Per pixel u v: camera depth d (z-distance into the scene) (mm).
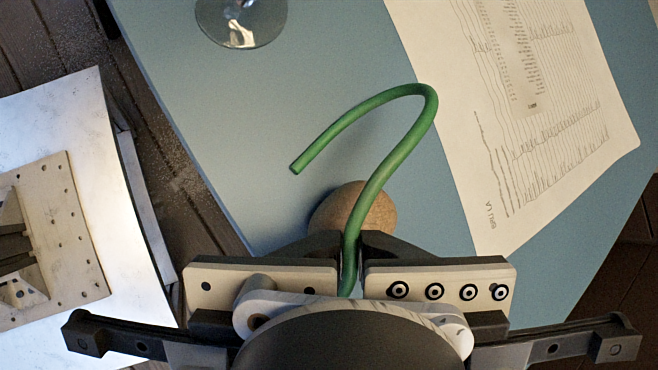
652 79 417
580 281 322
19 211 425
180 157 972
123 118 698
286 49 224
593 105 343
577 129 326
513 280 96
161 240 819
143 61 194
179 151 972
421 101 256
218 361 89
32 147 449
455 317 78
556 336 88
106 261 485
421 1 261
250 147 214
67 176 461
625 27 396
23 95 444
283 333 68
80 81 478
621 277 727
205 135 206
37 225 440
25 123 445
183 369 81
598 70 354
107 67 905
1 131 431
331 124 232
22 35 813
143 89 941
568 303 313
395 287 98
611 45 376
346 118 226
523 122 293
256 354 66
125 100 923
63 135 468
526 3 310
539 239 296
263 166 216
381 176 157
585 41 348
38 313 432
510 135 285
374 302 74
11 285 413
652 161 402
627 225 783
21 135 443
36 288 406
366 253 151
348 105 236
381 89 245
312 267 102
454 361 65
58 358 445
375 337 62
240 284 101
